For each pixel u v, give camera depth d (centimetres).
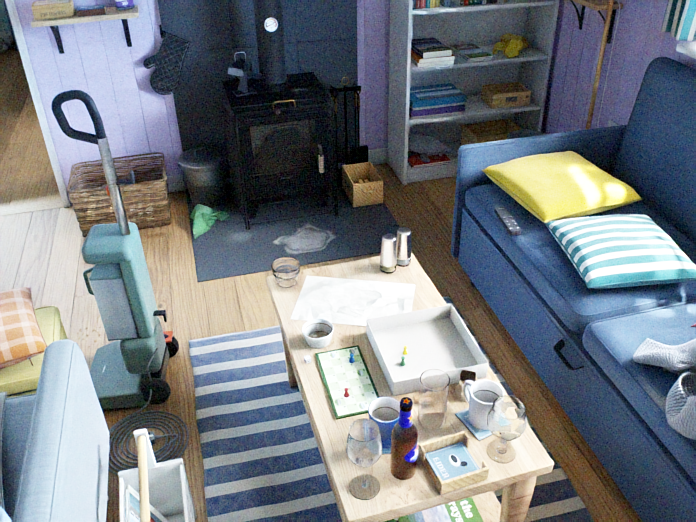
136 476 177.0
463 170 267.2
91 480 158.4
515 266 239.6
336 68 345.1
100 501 162.6
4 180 376.8
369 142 377.4
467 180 270.2
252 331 262.4
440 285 287.4
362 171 359.1
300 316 198.6
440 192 356.7
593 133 274.6
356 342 188.9
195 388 236.7
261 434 219.3
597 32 309.7
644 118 260.2
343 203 347.0
